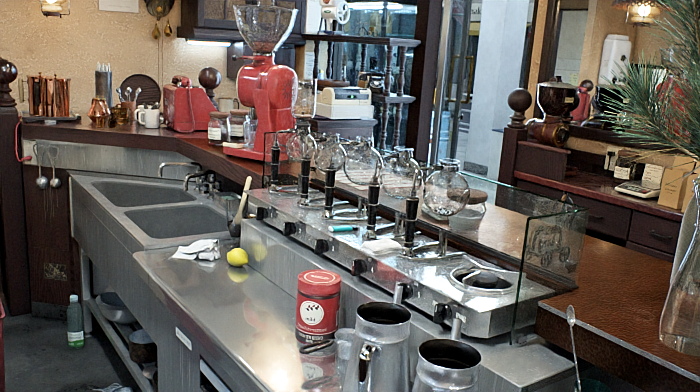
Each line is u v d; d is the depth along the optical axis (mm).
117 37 4287
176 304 1699
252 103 2430
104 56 4268
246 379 1357
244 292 1765
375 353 1205
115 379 2732
